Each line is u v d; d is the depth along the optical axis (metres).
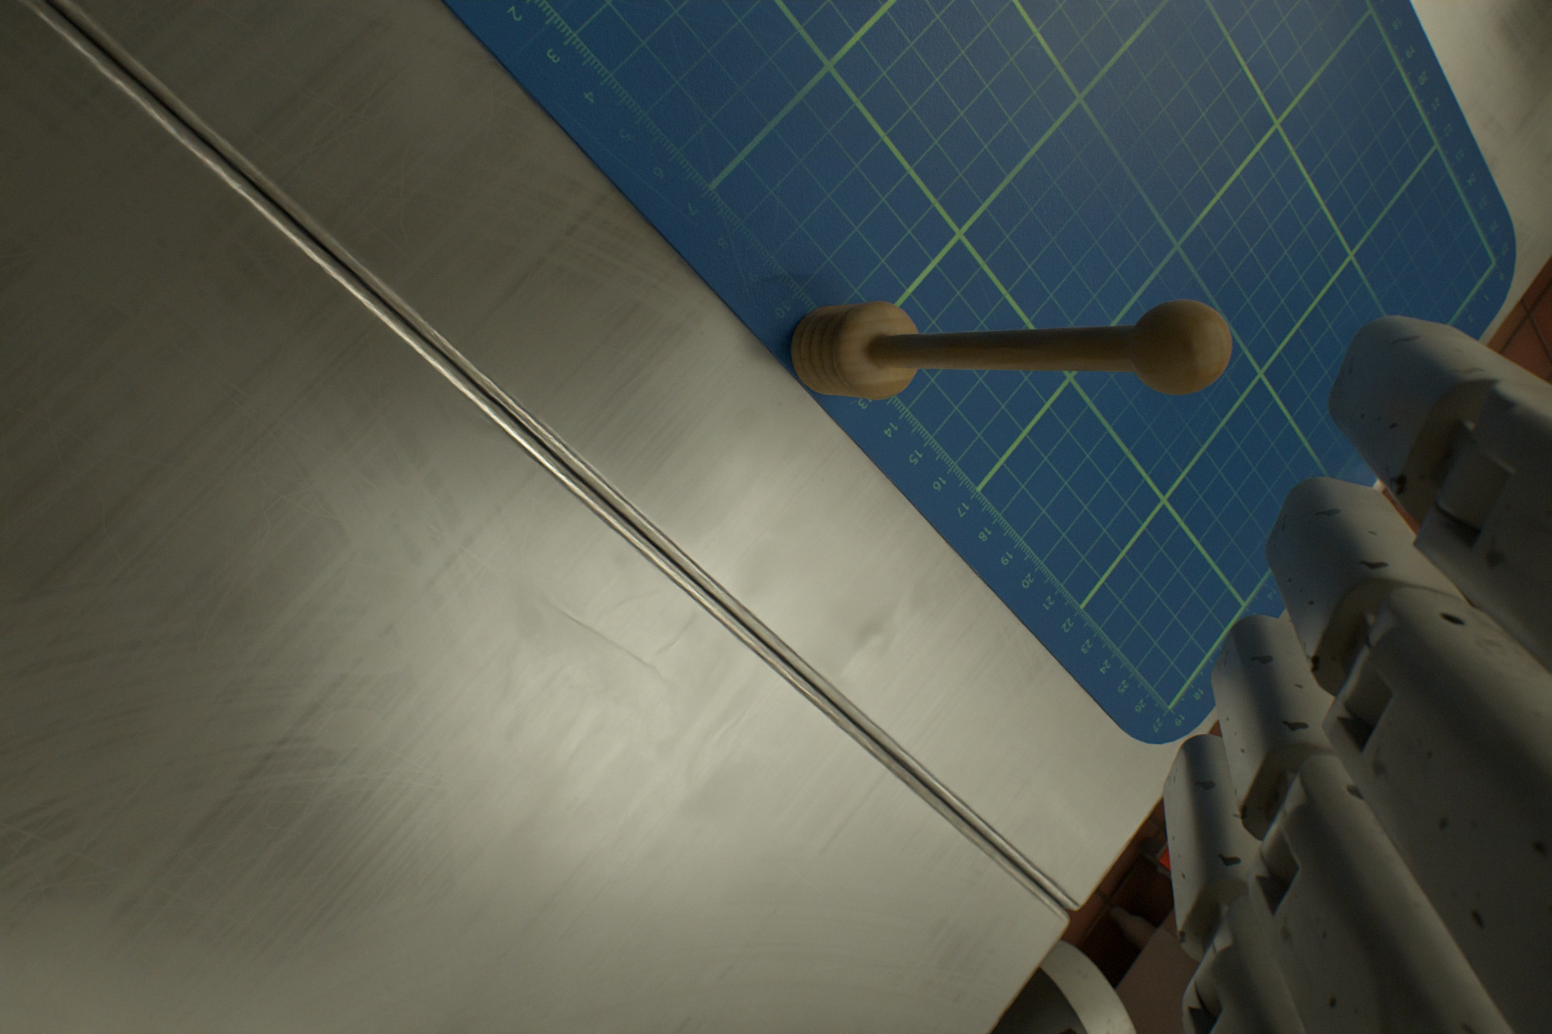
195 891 0.178
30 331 0.156
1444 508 0.074
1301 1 0.255
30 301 0.156
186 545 0.170
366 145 0.173
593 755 0.206
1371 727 0.080
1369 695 0.080
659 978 0.220
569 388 0.193
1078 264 0.237
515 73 0.179
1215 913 0.104
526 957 0.206
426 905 0.196
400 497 0.183
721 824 0.221
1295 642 0.112
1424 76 0.278
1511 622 0.063
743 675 0.218
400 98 0.174
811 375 0.203
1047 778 0.259
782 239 0.205
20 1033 0.169
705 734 0.216
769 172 0.202
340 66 0.169
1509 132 0.301
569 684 0.201
